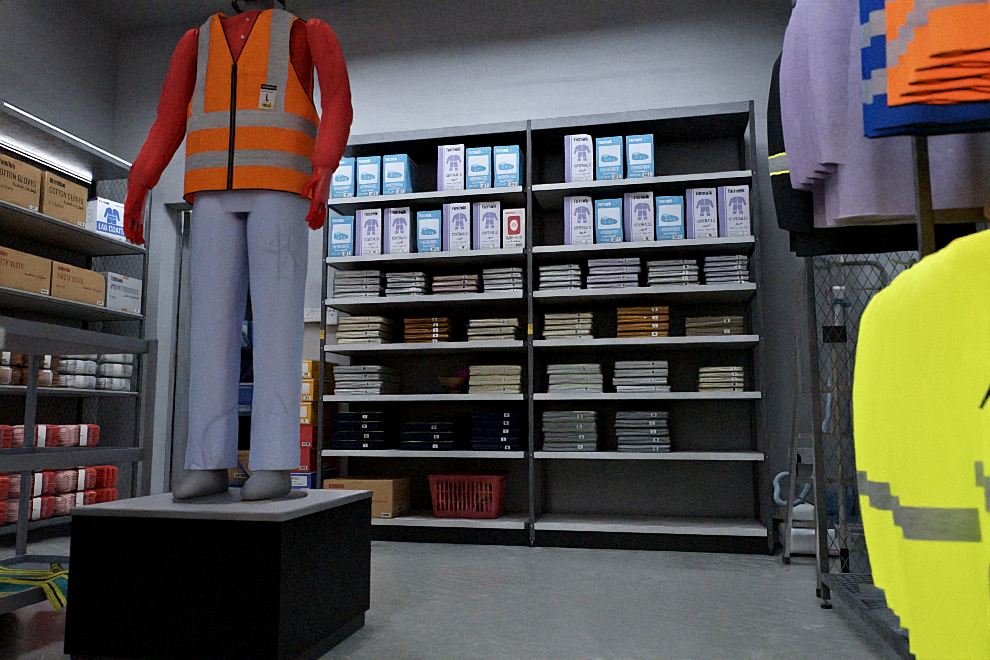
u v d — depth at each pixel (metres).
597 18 4.518
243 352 6.458
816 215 2.159
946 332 1.208
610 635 2.236
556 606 2.583
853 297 3.828
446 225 4.085
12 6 4.366
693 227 3.808
